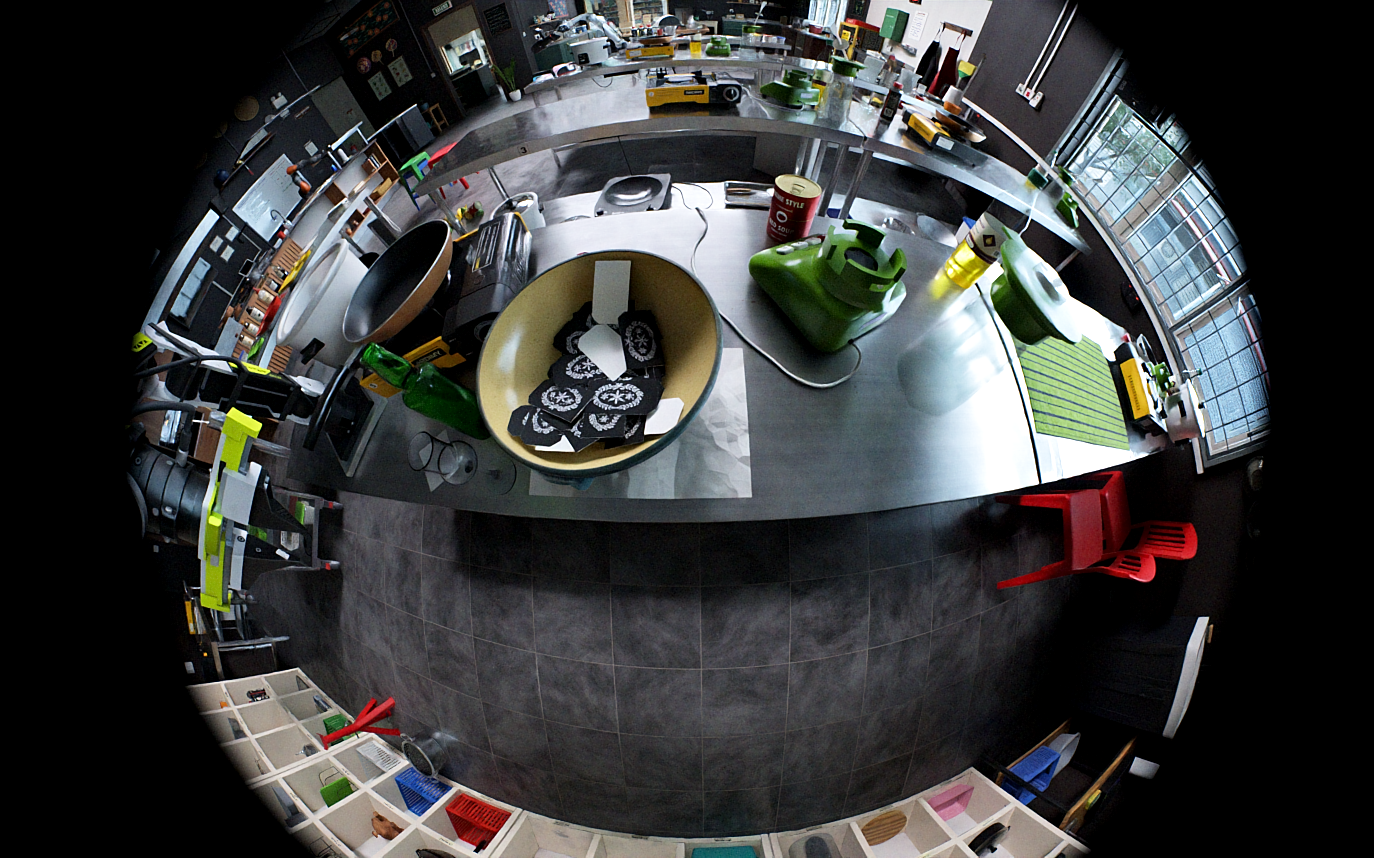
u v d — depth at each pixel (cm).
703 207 136.4
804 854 51.8
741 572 108.0
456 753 76.1
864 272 30.3
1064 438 38.7
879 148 73.6
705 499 37.6
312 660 76.4
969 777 61.7
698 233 50.7
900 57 149.9
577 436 33.0
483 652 96.2
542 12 198.4
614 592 106.1
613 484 38.1
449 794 57.9
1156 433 33.2
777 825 69.1
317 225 139.9
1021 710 72.9
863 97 218.9
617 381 37.1
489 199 183.6
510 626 100.6
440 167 74.9
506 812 63.0
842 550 109.2
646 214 52.9
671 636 101.3
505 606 103.1
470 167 73.6
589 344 38.8
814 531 111.7
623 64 112.5
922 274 48.9
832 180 94.2
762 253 43.1
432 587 103.4
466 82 300.1
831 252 32.7
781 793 76.4
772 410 40.7
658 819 72.0
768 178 176.1
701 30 242.7
